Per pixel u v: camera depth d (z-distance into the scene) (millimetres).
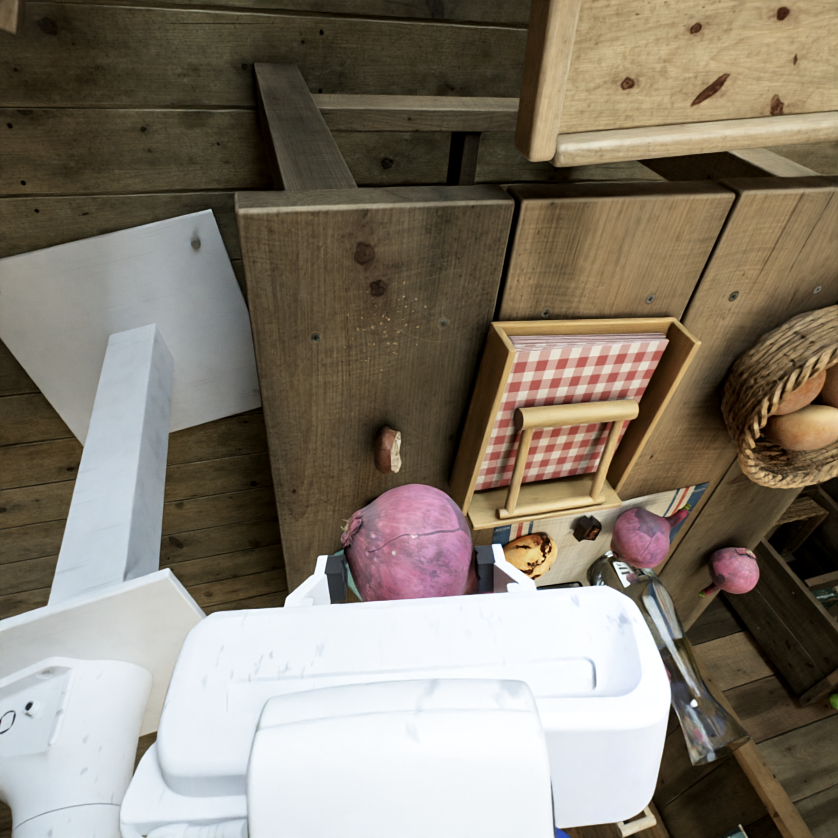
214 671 212
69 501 1415
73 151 926
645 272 455
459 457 524
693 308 500
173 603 608
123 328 1141
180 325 1173
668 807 2604
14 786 563
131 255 1051
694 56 356
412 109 857
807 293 532
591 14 322
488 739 107
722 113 388
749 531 872
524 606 232
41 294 1050
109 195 985
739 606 2445
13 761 571
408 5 926
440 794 105
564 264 427
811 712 2232
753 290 507
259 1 867
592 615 225
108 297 1090
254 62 917
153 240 1044
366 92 994
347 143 1042
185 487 1498
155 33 856
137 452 886
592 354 460
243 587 1872
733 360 568
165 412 1068
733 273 485
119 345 1109
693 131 374
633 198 406
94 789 564
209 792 181
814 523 2542
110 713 617
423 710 112
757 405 516
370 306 402
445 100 908
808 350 495
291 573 591
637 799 189
